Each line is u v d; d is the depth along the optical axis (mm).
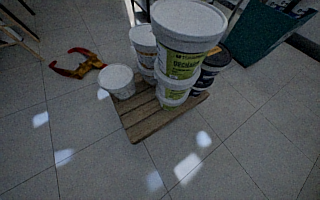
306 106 1101
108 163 695
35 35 1165
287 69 1378
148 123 710
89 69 1039
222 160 771
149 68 673
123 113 727
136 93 816
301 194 716
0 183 600
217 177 716
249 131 903
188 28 238
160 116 743
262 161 795
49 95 885
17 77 938
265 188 712
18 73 959
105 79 618
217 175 722
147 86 857
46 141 722
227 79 1181
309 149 876
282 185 731
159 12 266
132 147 755
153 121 720
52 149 703
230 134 873
